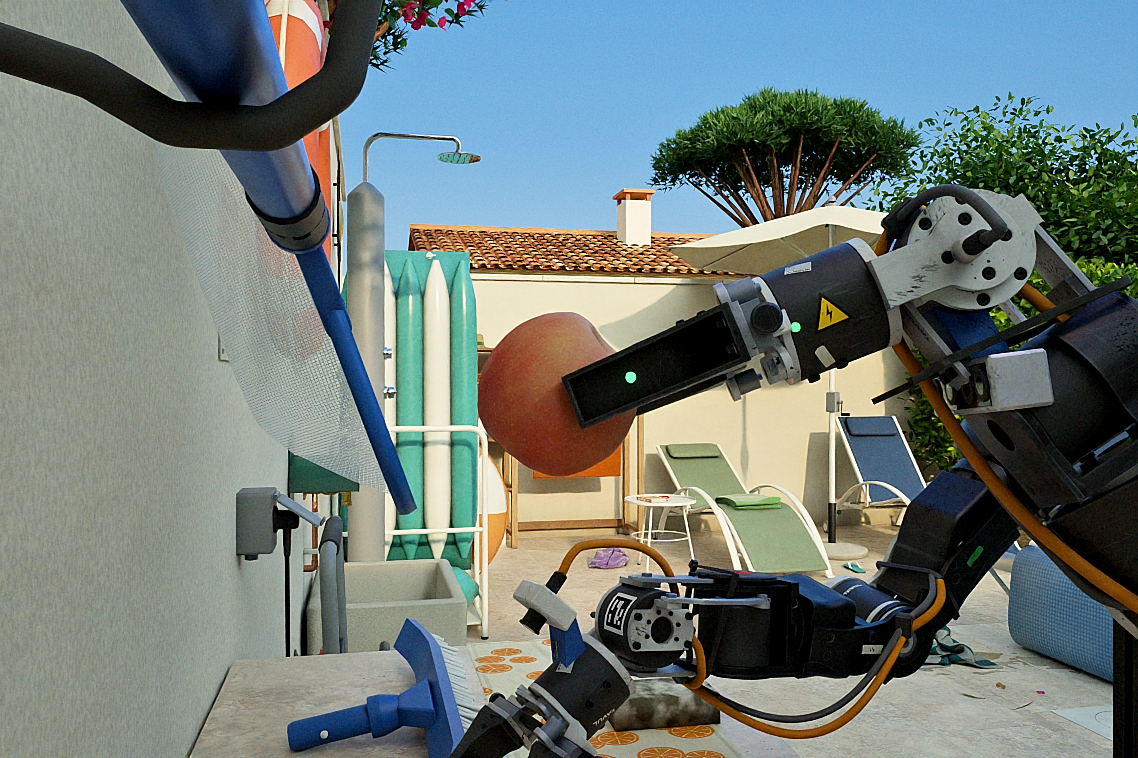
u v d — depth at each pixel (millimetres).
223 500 1097
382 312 3481
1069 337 408
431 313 4496
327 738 864
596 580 5617
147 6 197
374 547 3449
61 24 513
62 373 514
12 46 250
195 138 263
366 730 873
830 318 426
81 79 255
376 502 3454
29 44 252
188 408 880
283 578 1900
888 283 419
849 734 3180
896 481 6996
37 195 475
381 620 2409
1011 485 773
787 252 7122
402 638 1100
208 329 994
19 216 450
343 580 1748
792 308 428
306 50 1301
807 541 5764
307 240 523
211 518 1011
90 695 565
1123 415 406
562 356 429
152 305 732
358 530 3436
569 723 630
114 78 256
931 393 450
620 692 651
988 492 768
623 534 7279
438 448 4476
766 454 7562
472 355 4538
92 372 570
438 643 1075
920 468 7864
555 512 7186
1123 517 397
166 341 783
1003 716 3348
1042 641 3995
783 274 440
